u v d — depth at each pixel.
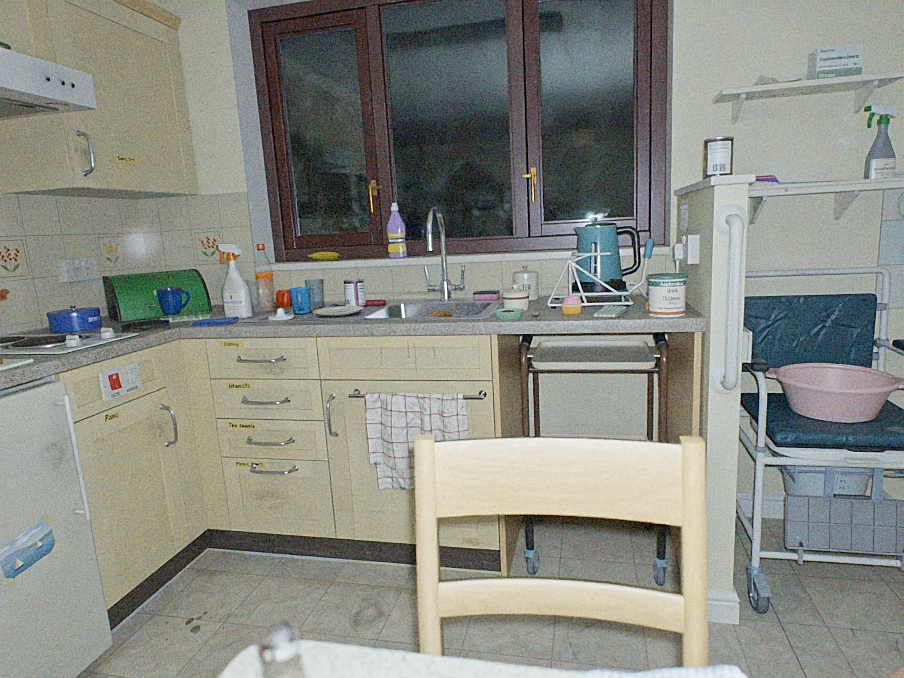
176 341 1.977
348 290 2.186
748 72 1.980
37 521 1.441
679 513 0.787
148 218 2.598
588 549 2.093
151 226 2.603
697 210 1.710
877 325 2.042
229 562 2.138
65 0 1.882
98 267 2.382
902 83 1.889
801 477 1.782
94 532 1.642
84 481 1.526
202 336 1.956
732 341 1.458
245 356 1.960
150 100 2.255
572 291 1.969
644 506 0.804
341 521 1.993
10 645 1.370
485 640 1.661
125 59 2.135
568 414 2.352
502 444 0.843
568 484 0.832
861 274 2.022
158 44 2.300
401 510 1.942
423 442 0.835
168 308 2.166
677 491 0.787
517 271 2.212
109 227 2.439
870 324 1.941
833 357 1.986
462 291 2.343
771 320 2.006
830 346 1.981
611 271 1.914
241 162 2.455
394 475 1.884
